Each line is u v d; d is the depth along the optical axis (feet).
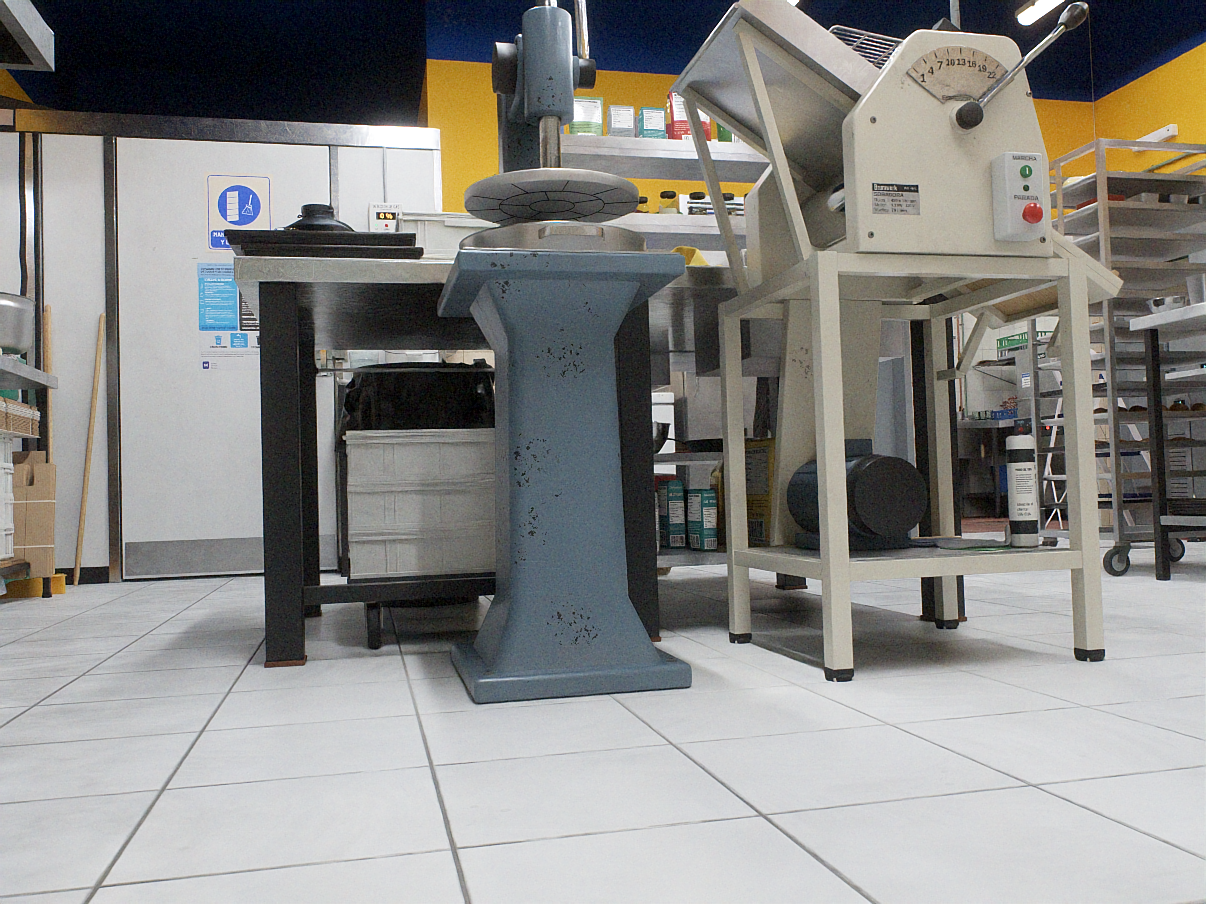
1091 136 23.543
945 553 6.646
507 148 7.434
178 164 16.556
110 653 8.418
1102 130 23.324
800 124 7.317
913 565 6.414
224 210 16.683
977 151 6.592
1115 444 12.137
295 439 7.566
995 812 3.720
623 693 6.115
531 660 6.176
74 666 7.789
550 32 6.660
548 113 6.694
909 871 3.184
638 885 3.142
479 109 20.335
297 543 7.539
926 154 6.507
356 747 4.992
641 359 8.193
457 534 8.360
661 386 12.427
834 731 5.014
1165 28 21.442
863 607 9.944
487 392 11.619
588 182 6.288
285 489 7.535
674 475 12.312
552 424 6.444
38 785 4.479
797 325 7.979
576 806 3.951
